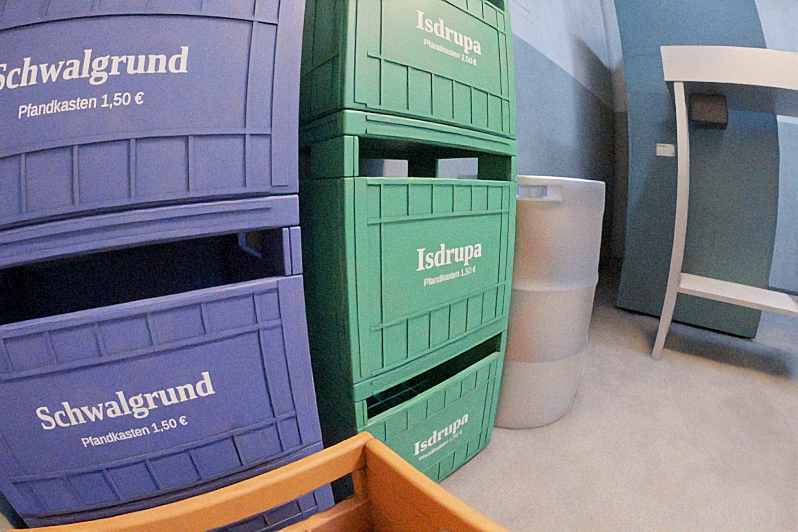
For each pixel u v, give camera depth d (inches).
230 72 9.35
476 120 19.22
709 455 19.31
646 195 51.69
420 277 18.01
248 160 10.40
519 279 27.16
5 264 5.15
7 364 5.08
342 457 8.86
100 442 7.47
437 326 19.57
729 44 31.78
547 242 25.91
